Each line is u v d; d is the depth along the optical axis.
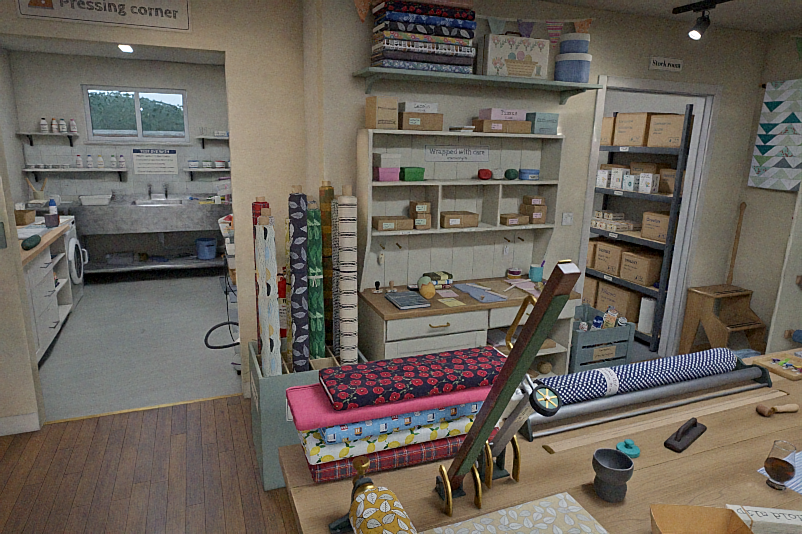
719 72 3.688
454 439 1.366
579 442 1.449
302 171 3.241
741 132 3.906
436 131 2.697
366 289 2.944
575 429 1.525
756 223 3.944
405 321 2.595
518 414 1.145
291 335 2.657
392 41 2.531
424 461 1.339
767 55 3.789
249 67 2.992
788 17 3.285
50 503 2.426
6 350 2.870
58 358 3.964
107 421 3.123
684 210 3.978
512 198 3.185
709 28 3.562
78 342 4.272
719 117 3.788
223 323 3.618
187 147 6.346
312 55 2.873
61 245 4.729
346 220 2.499
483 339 2.800
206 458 2.792
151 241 6.450
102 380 3.633
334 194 2.860
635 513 1.184
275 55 3.029
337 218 2.648
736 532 1.088
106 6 2.666
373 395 1.242
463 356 1.455
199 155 6.416
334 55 2.690
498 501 1.212
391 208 2.905
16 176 5.481
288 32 3.026
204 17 2.851
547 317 0.834
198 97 6.273
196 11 2.830
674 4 3.049
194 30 2.848
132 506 2.420
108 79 5.893
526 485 1.271
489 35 2.750
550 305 0.814
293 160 3.205
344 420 1.228
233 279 4.891
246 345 3.367
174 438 2.967
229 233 4.280
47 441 2.907
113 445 2.886
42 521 2.314
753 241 3.975
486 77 2.741
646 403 1.689
